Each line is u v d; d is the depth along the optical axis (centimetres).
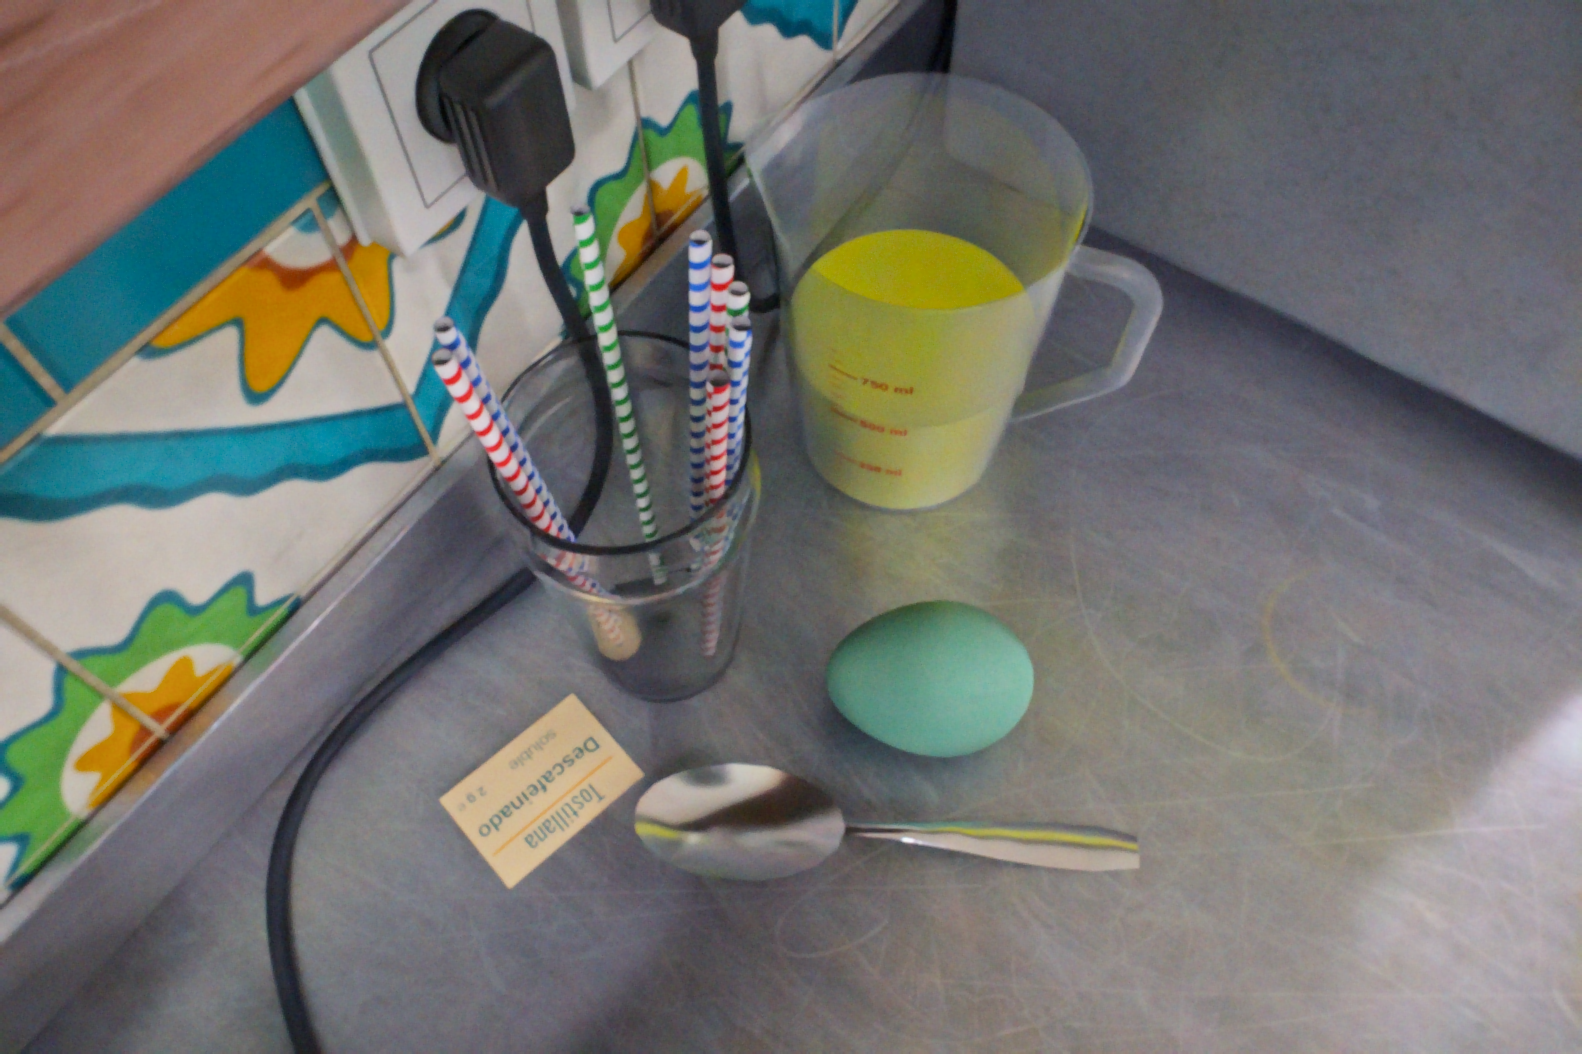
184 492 38.1
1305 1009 44.0
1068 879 46.3
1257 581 52.3
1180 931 45.3
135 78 7.5
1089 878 46.3
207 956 45.3
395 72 33.6
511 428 37.8
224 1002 44.5
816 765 48.6
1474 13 41.6
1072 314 59.4
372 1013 44.3
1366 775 48.1
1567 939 45.0
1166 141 53.0
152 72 7.6
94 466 34.7
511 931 45.6
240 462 39.5
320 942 45.5
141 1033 44.0
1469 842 46.8
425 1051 43.6
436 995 44.5
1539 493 54.2
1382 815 47.3
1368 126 46.9
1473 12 41.6
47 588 35.5
